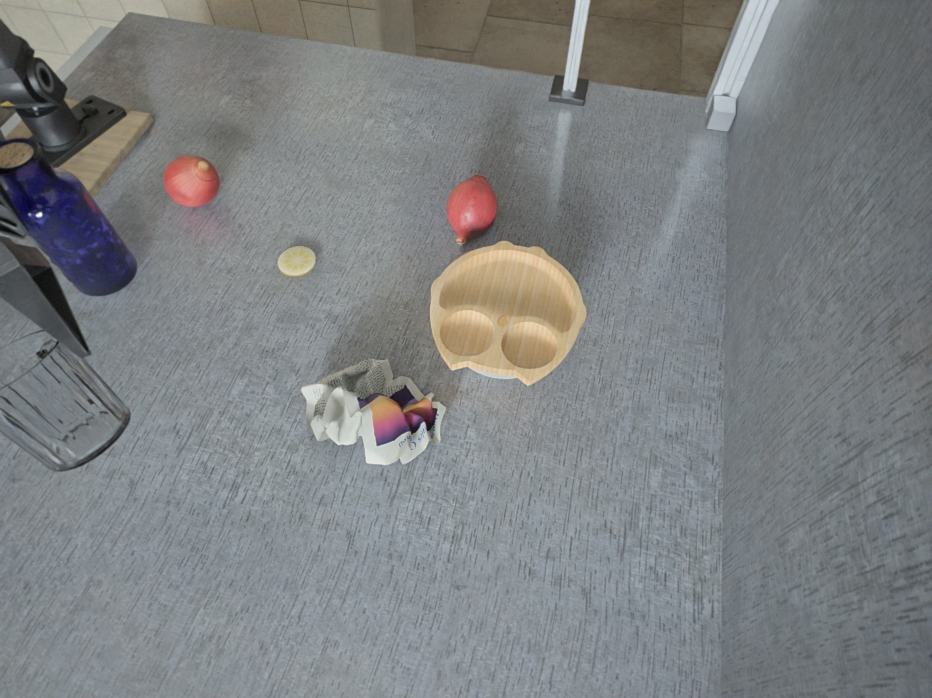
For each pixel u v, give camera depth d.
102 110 0.978
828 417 0.475
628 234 0.882
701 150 0.977
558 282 0.785
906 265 0.412
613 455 0.702
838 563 0.421
